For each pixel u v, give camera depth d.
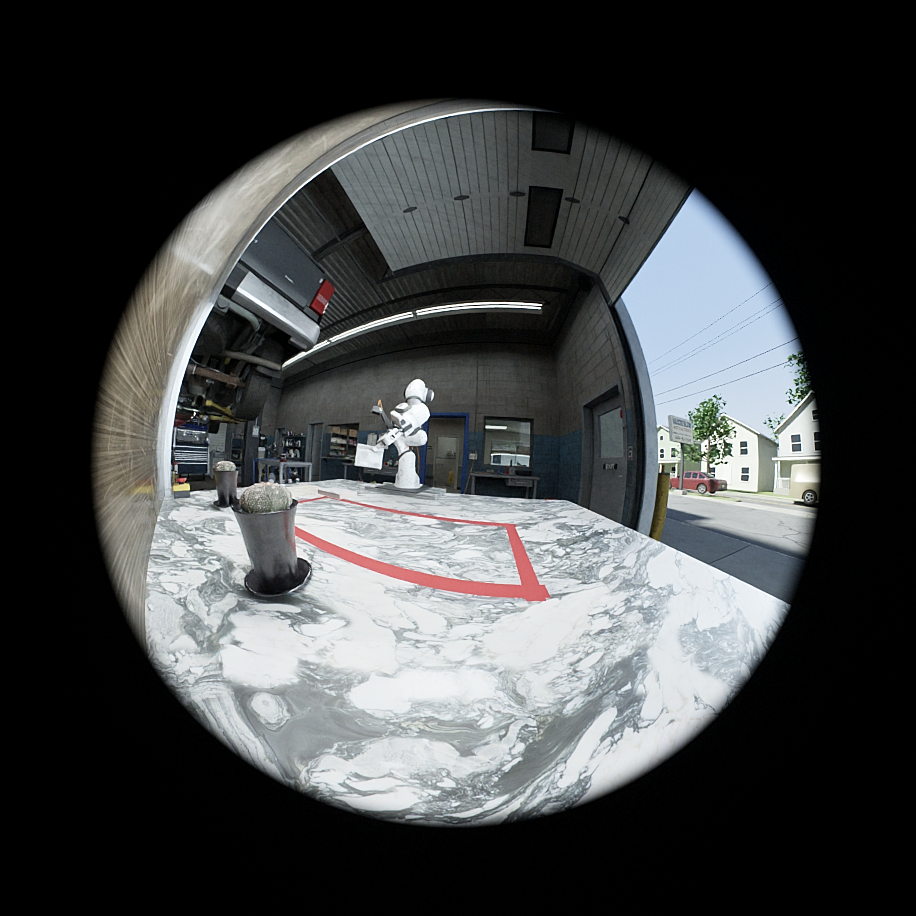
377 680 0.077
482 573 0.286
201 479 1.943
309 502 0.572
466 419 3.519
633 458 1.124
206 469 2.125
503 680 0.086
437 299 2.657
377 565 0.278
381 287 2.223
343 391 4.254
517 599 0.210
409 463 1.032
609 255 0.705
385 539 0.395
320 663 0.074
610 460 1.722
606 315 1.229
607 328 1.291
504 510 0.765
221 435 2.896
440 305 2.326
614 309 1.056
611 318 1.102
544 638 0.131
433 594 0.222
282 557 0.151
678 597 0.101
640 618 0.107
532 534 0.477
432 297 2.573
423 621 0.166
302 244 0.878
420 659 0.110
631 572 0.211
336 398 4.306
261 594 0.109
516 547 0.394
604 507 1.758
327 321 2.812
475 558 0.343
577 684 0.063
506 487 3.351
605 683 0.052
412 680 0.085
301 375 4.804
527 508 0.807
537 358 3.234
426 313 2.517
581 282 1.292
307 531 0.341
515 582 0.254
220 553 0.131
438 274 2.040
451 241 1.150
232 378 0.797
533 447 3.259
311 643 0.091
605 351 1.448
